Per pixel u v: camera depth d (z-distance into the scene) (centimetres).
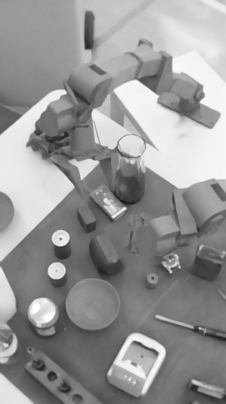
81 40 204.4
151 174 140.3
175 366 115.6
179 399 112.0
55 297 124.2
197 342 118.2
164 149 156.4
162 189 138.1
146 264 127.9
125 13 279.2
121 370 104.0
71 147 116.0
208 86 168.4
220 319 120.7
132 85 168.9
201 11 279.7
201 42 267.5
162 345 118.1
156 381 114.1
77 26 195.5
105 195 135.3
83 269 127.6
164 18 276.9
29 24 194.9
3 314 116.9
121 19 276.7
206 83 169.0
